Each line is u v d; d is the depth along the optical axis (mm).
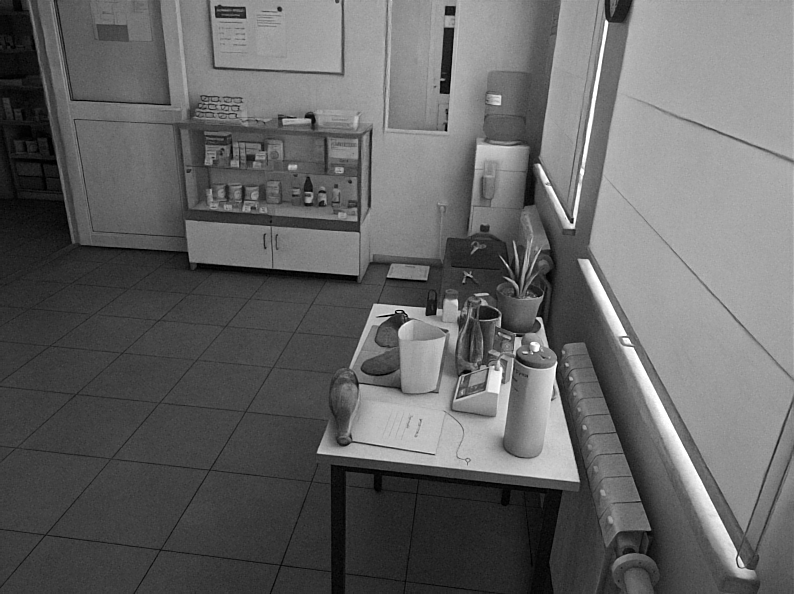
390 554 1993
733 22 1055
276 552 1983
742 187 966
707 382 1032
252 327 3470
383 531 2084
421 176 4236
